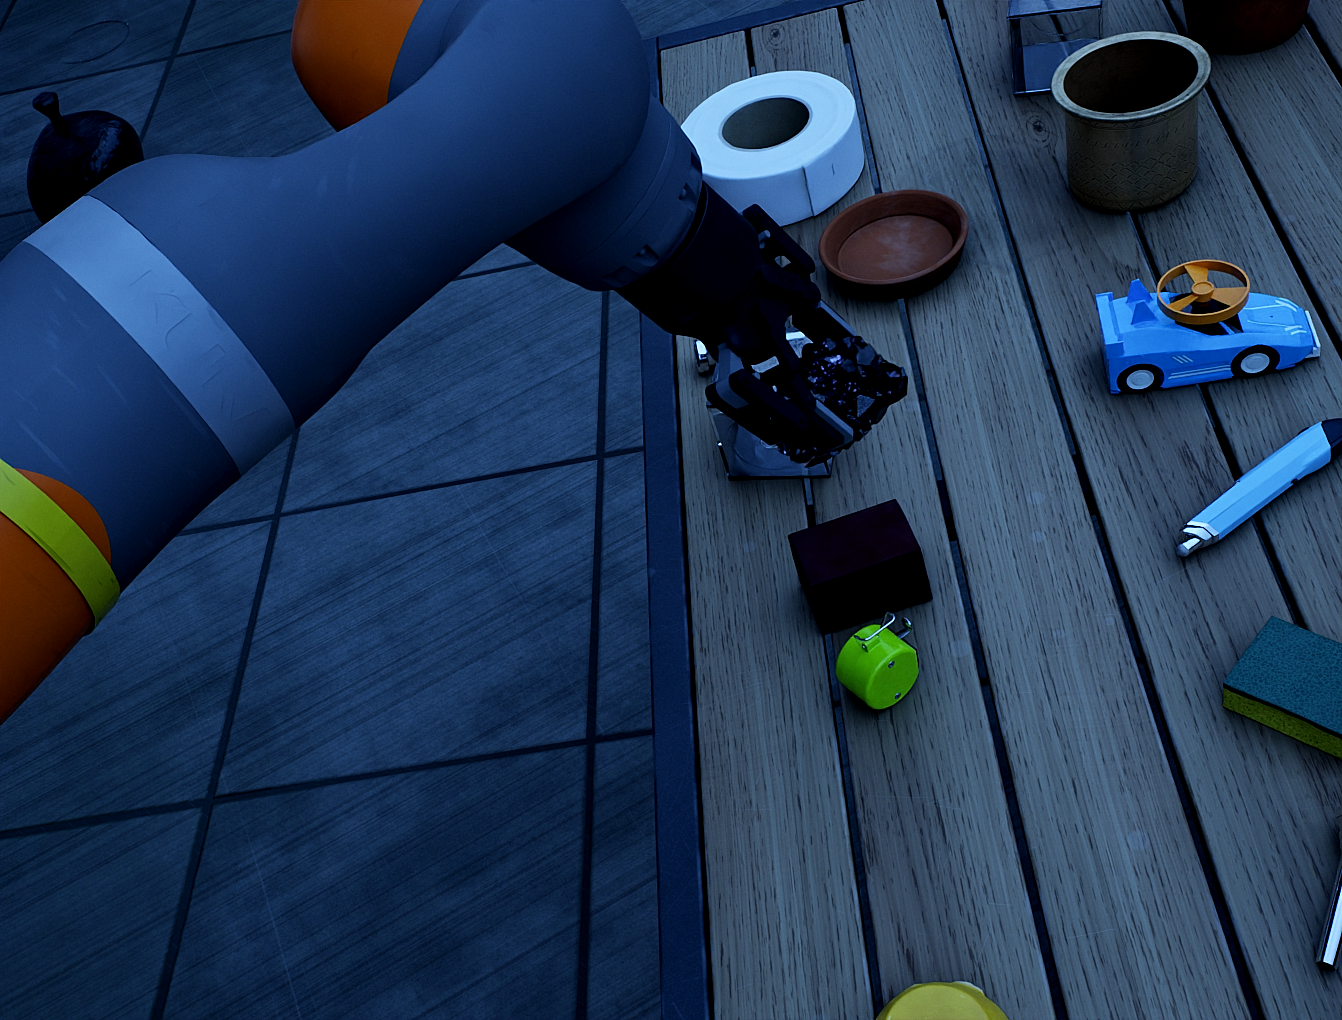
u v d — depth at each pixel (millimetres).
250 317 674
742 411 862
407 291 702
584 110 703
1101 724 944
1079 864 887
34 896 2012
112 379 650
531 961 1771
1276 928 837
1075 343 1168
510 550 2223
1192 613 982
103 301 654
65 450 636
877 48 1507
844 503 1116
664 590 1101
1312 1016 804
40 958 1945
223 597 2305
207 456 684
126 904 1967
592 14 704
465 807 1936
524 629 2114
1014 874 892
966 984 854
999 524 1069
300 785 2029
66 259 663
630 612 2087
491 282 2677
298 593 2269
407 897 1869
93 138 2876
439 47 699
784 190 1328
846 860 923
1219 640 964
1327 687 898
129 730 2168
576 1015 1715
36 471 628
